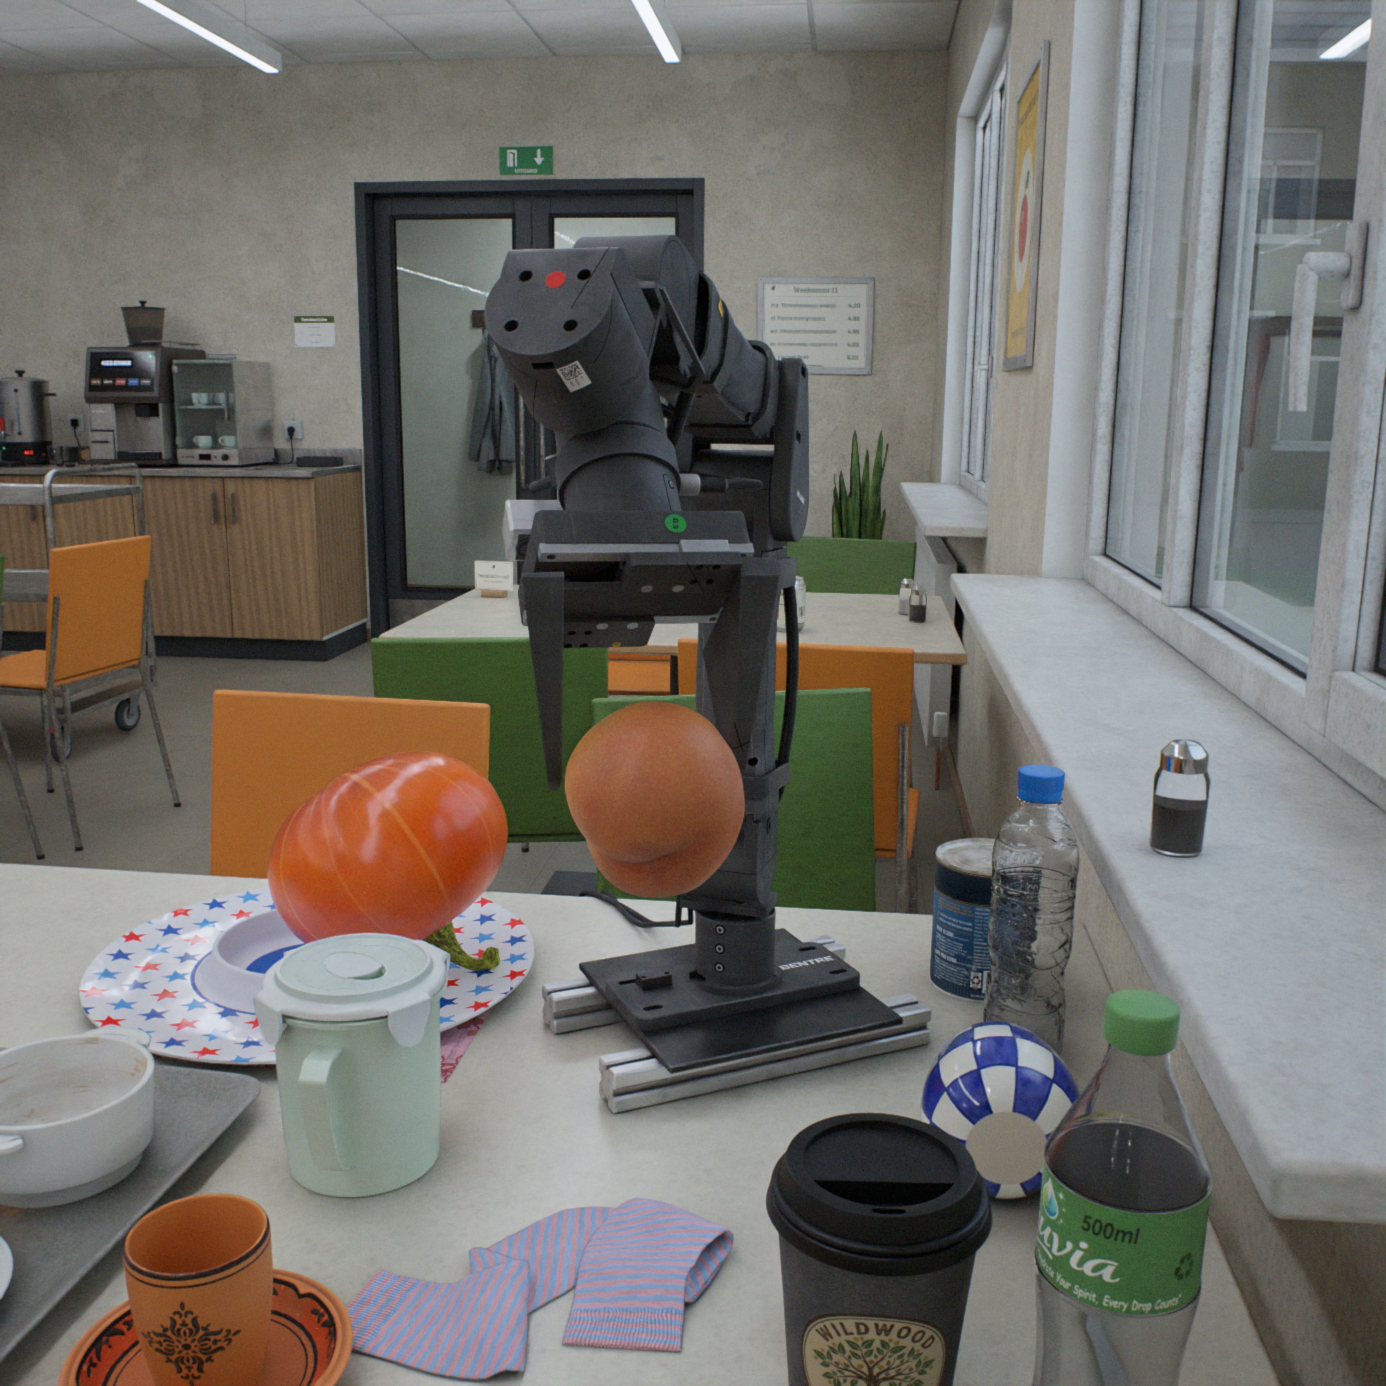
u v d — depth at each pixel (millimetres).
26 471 6146
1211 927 823
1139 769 1184
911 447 6285
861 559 3900
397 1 5236
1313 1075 639
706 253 6204
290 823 1034
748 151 6085
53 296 6608
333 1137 760
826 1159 580
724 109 6058
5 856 3554
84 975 1067
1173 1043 516
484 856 1039
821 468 6355
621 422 641
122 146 6408
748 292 6220
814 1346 560
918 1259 531
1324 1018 699
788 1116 903
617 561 613
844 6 5257
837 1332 550
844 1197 566
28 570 4933
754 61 5999
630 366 608
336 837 994
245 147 6342
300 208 6374
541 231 6368
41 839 3696
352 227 6366
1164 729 1332
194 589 6195
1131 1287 514
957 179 5262
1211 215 1703
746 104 6042
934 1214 536
